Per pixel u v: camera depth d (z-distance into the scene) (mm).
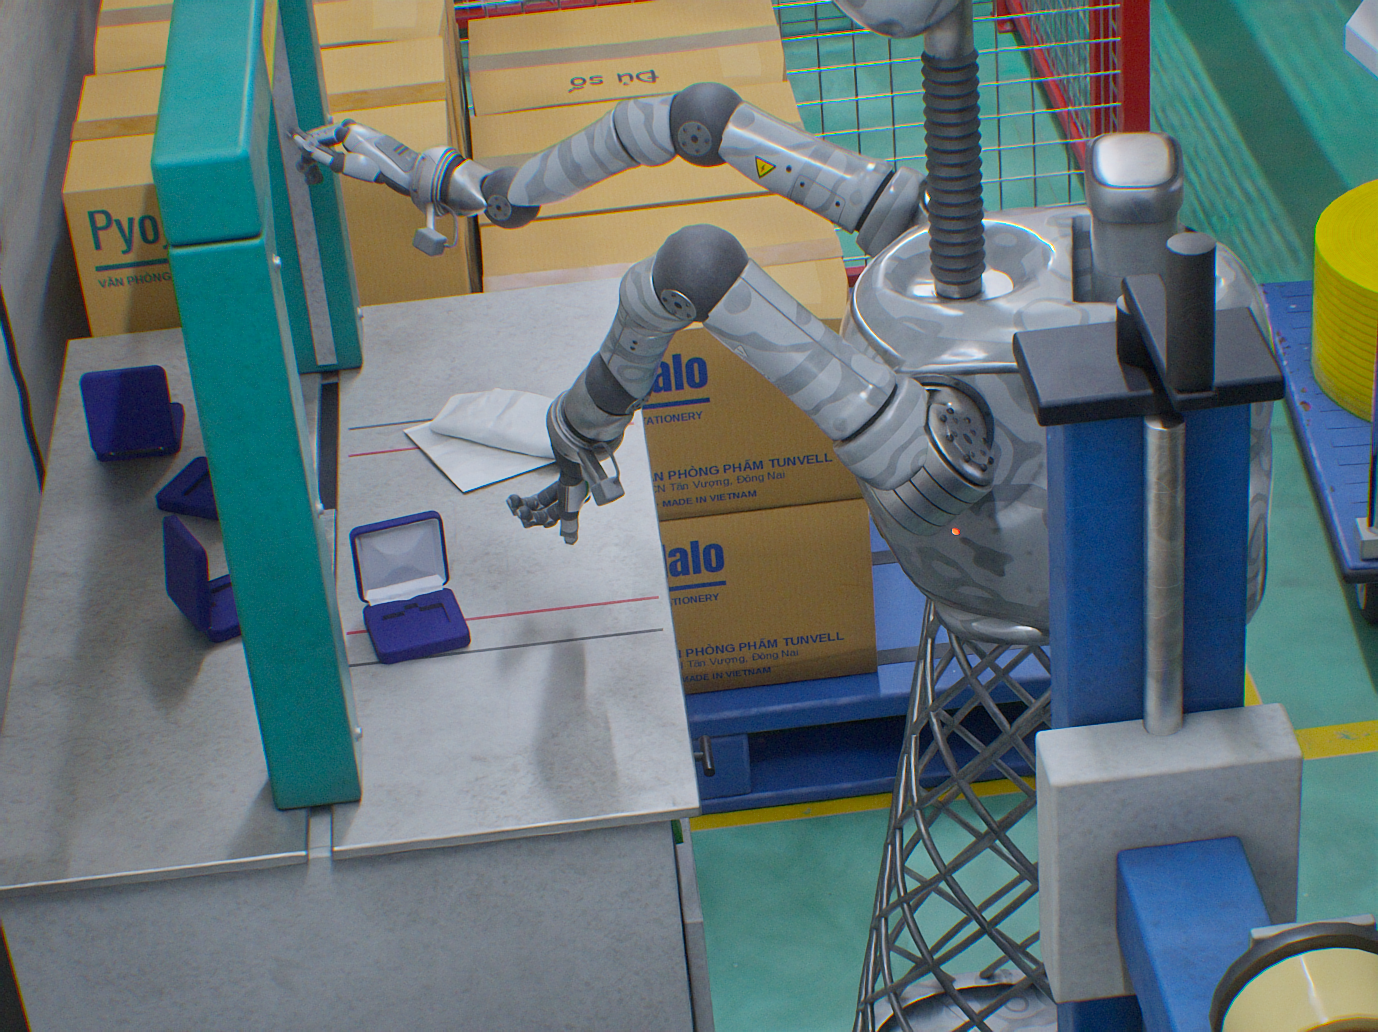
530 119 3789
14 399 3233
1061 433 1610
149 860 2402
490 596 2679
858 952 3406
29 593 2735
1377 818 3538
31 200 3474
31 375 3350
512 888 2451
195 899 2424
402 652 2600
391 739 2514
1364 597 3822
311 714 2393
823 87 5300
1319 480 3876
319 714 2393
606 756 2475
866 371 2306
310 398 2991
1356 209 4058
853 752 3676
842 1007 3332
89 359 3089
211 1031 2500
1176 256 1462
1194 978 1596
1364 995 1402
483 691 2561
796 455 3421
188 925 2437
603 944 2492
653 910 2478
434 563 2662
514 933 2476
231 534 2295
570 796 2434
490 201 2759
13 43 3467
